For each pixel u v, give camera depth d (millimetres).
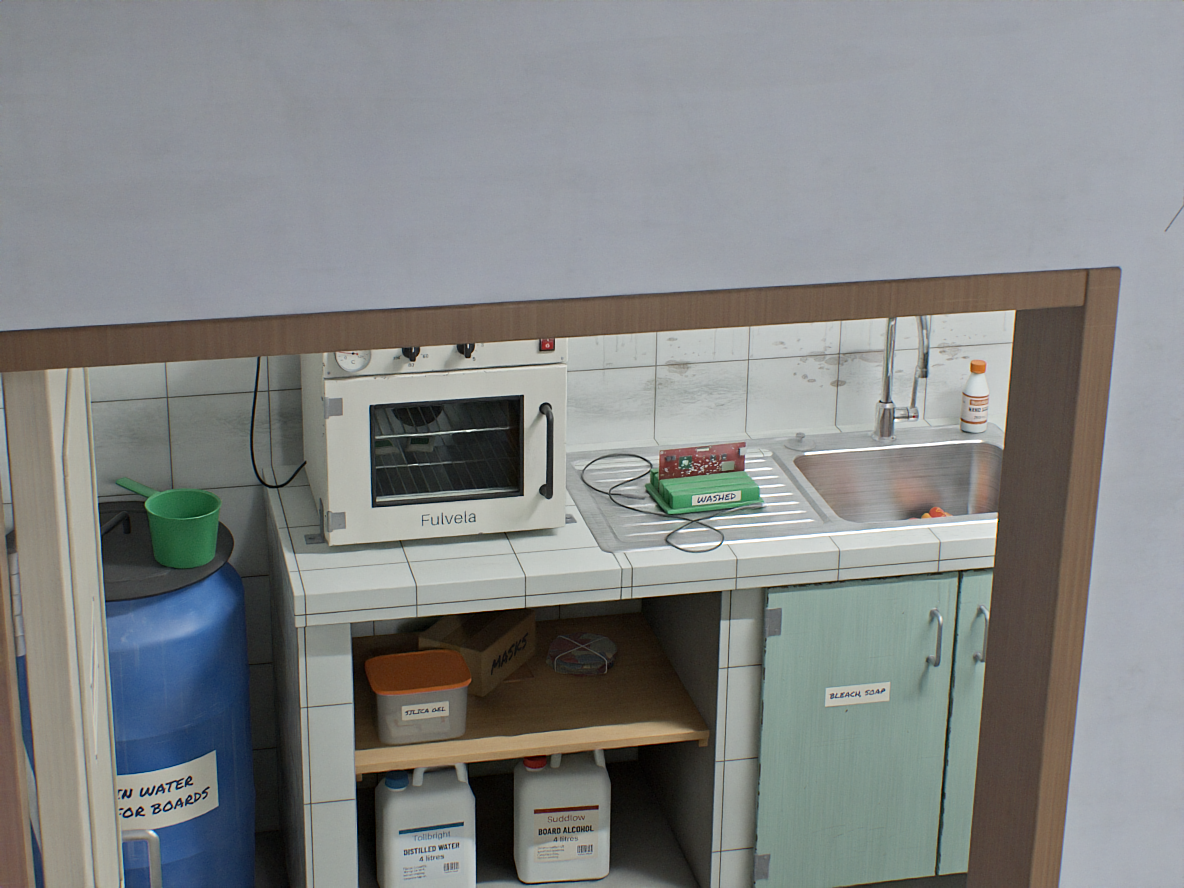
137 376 4467
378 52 1594
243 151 1598
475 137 1631
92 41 1548
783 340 4750
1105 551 1876
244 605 4357
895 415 4743
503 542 4256
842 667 4348
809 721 4375
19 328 1607
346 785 4225
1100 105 1732
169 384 4487
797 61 1665
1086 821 1970
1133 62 1725
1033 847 1961
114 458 4516
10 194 1572
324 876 4284
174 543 4162
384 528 4192
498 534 4290
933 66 1690
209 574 4189
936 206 1731
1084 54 1714
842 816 4471
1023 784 1970
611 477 4571
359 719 4427
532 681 4584
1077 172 1747
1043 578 1898
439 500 4194
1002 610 1989
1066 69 1715
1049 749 1927
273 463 4595
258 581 4679
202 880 4349
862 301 1739
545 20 1612
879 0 1663
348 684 4152
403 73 1603
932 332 4821
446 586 4092
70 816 1896
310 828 4241
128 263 1608
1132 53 1722
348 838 4266
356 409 4097
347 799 4236
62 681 1851
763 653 4308
